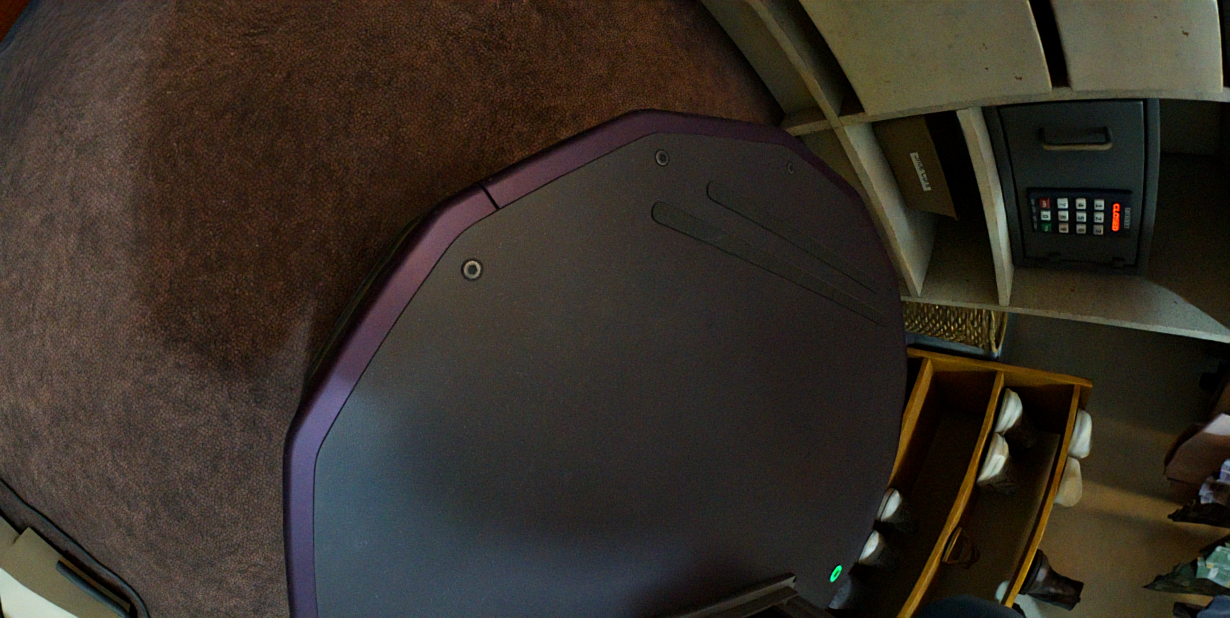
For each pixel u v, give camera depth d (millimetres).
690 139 197
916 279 700
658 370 200
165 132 225
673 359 204
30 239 140
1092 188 339
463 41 365
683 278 202
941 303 683
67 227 172
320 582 126
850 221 280
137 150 210
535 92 412
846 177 652
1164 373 504
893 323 337
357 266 345
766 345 240
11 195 114
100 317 205
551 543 180
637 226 186
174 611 231
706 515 231
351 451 133
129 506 217
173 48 209
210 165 258
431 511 150
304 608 122
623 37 457
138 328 231
